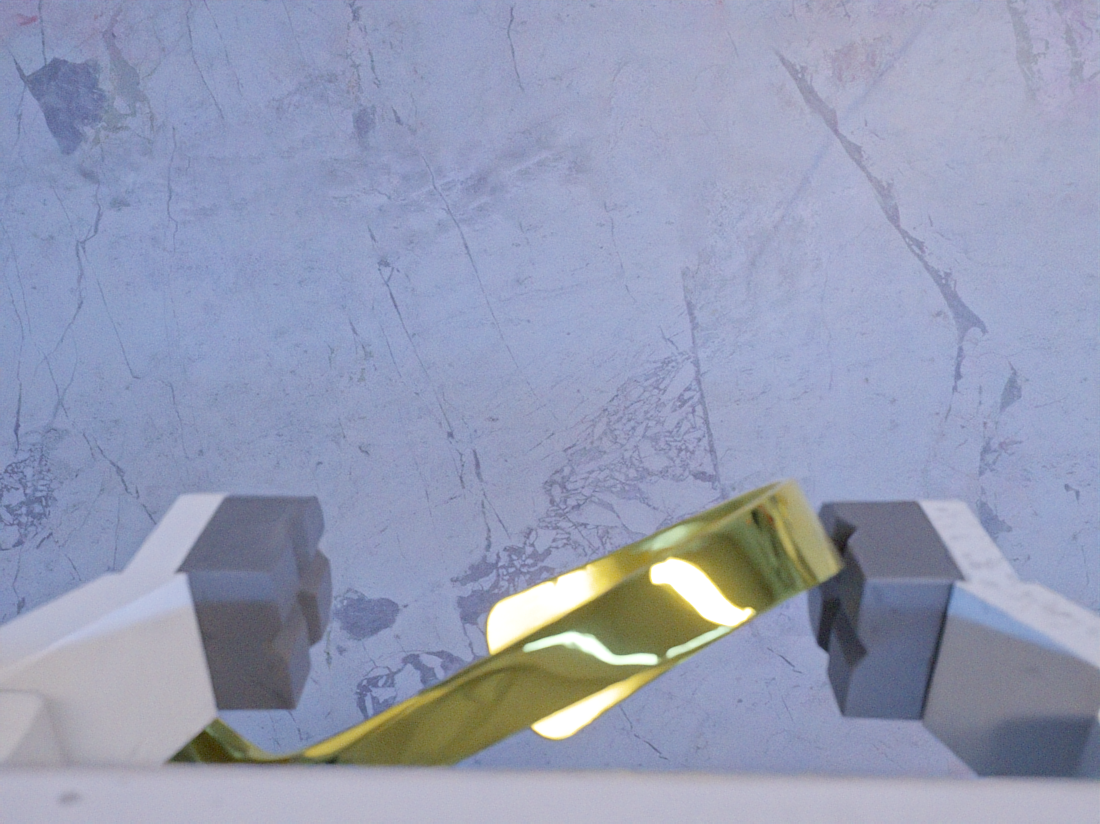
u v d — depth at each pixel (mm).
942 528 94
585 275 374
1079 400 364
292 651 95
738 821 52
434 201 375
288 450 388
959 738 90
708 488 377
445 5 369
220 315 385
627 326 374
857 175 364
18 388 393
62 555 398
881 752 380
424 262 378
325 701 395
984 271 363
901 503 99
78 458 394
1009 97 358
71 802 54
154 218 384
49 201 386
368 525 388
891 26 359
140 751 88
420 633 390
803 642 379
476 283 377
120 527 395
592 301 374
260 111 377
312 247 380
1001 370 366
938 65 358
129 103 381
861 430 371
